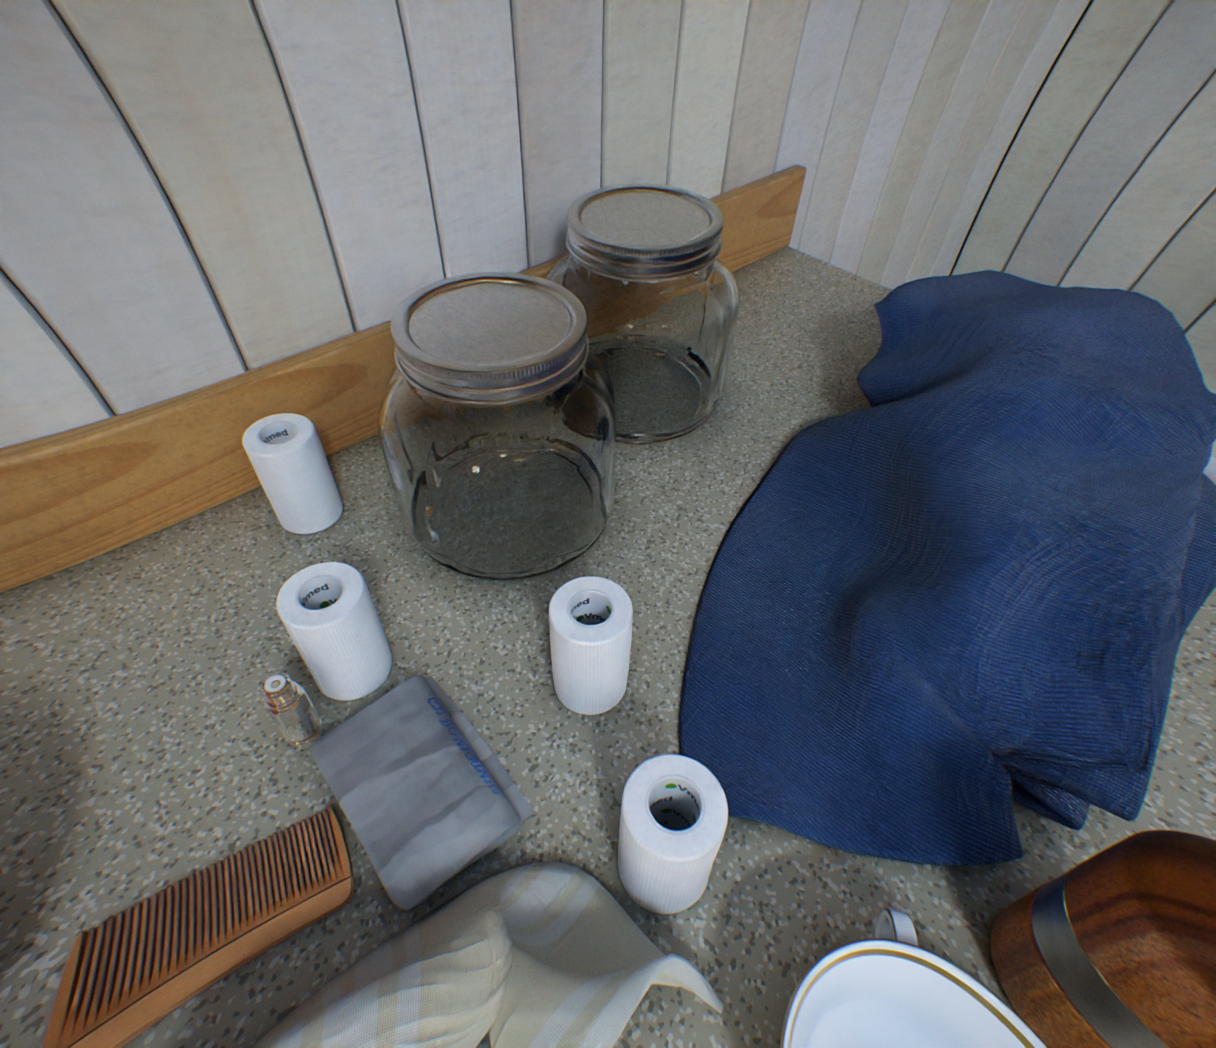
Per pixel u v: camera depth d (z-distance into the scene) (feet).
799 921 1.083
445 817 1.116
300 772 1.234
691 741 1.264
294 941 1.062
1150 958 0.808
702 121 2.115
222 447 1.607
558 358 1.251
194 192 1.360
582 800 1.203
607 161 1.957
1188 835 0.856
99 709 1.320
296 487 1.519
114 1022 1.011
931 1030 0.949
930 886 1.123
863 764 1.206
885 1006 0.961
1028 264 3.765
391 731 1.212
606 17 1.733
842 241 3.054
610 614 1.214
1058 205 3.577
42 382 1.382
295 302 1.591
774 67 2.197
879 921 0.983
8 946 1.093
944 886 1.124
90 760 1.256
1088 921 0.870
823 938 1.069
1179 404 1.387
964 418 1.391
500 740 1.277
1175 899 0.808
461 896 1.057
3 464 1.370
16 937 1.098
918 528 1.388
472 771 1.169
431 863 1.079
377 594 1.506
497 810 1.127
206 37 1.275
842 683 1.292
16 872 1.150
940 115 3.024
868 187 2.949
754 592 1.499
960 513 1.293
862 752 1.214
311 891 1.089
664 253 1.545
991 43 2.963
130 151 1.283
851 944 0.902
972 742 1.169
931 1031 0.950
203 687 1.349
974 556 1.235
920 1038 0.959
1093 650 1.221
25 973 1.071
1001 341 1.491
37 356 1.357
